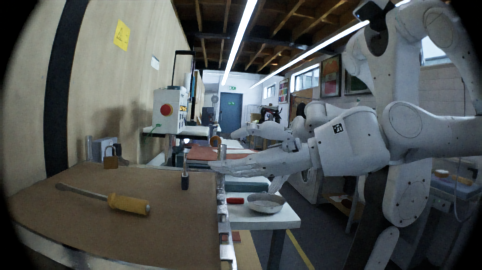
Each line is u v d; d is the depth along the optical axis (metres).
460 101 1.223
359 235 0.580
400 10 0.359
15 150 0.267
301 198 3.401
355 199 2.133
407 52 0.419
